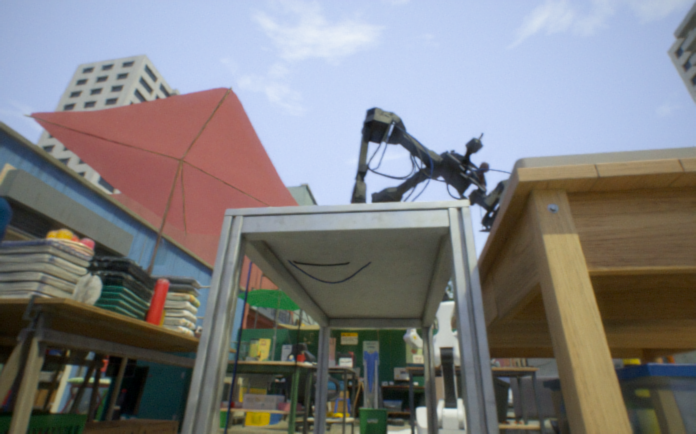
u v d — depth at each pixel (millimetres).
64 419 1606
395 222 665
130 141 2937
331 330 9617
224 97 2338
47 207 4795
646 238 510
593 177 523
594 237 523
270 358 9935
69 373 5330
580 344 451
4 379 1259
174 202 3794
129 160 3133
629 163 522
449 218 653
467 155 1279
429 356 1452
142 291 1929
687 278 781
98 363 2665
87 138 2821
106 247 5794
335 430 5420
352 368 3674
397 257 895
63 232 1859
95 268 1750
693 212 515
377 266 958
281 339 10121
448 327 3282
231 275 658
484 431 506
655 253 499
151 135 2820
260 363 3635
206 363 599
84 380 2645
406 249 847
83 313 1478
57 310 1389
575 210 546
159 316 1850
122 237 6073
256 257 816
